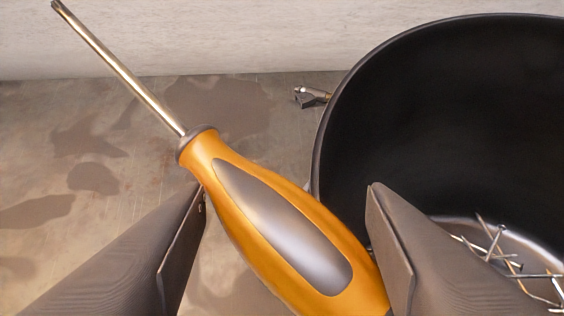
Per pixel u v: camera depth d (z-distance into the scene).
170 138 0.549
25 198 0.487
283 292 0.130
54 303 0.084
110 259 0.099
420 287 0.094
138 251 0.103
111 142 0.544
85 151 0.533
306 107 0.588
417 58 0.331
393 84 0.331
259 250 0.132
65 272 0.430
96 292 0.087
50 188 0.496
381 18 0.595
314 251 0.127
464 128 0.396
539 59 0.352
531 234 0.449
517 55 0.352
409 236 0.110
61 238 0.455
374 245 0.134
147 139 0.548
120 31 0.584
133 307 0.086
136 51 0.609
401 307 0.102
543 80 0.361
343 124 0.294
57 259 0.439
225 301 0.413
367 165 0.361
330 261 0.126
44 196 0.489
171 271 0.105
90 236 0.457
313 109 0.587
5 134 0.550
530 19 0.331
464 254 0.101
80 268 0.096
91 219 0.470
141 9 0.562
